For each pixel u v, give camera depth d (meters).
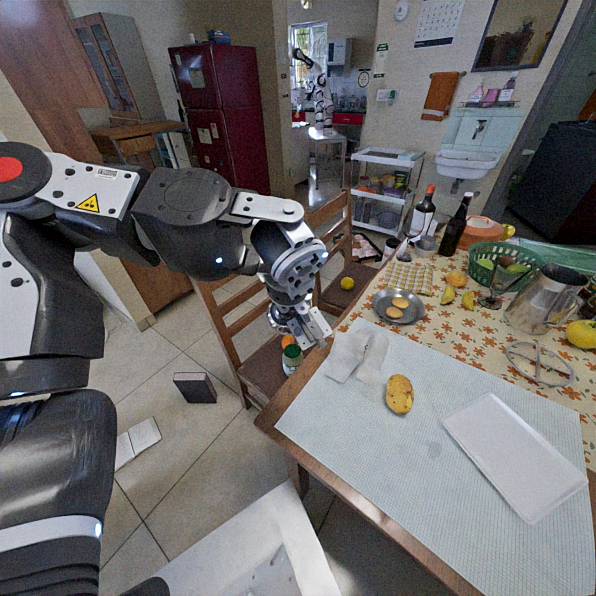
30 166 0.200
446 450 0.544
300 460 0.538
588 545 0.439
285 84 2.945
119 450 1.224
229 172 3.055
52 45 1.072
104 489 0.169
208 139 2.955
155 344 1.734
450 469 0.518
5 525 0.132
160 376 1.544
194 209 0.197
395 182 2.592
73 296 0.204
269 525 0.667
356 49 4.606
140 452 1.218
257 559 0.623
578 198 2.304
